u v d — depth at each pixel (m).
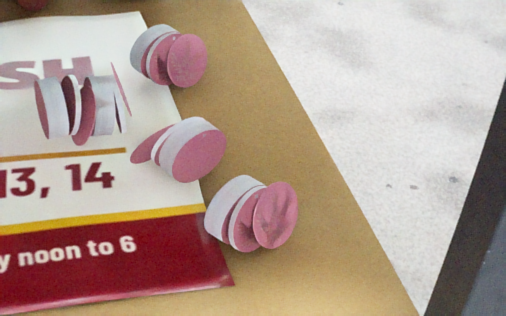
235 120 0.767
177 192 0.681
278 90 0.811
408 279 1.268
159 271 0.610
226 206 0.610
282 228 0.643
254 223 0.616
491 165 0.491
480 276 0.518
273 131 0.758
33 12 0.894
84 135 0.690
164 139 0.667
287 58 1.738
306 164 0.725
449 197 1.429
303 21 1.869
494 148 0.486
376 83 1.692
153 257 0.621
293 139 0.751
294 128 0.764
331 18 1.892
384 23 1.897
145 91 0.789
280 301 0.599
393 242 1.330
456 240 0.540
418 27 1.898
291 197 0.646
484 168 0.499
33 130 0.727
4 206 0.649
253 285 0.609
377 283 0.621
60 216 0.646
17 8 0.899
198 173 0.691
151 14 0.908
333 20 1.885
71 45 0.843
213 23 0.903
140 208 0.662
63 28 0.863
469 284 0.528
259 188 0.617
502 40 1.891
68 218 0.645
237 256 0.631
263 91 0.807
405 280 1.266
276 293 0.605
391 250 1.315
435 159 1.510
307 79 1.681
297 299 0.602
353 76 1.705
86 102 0.693
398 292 0.615
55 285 0.589
